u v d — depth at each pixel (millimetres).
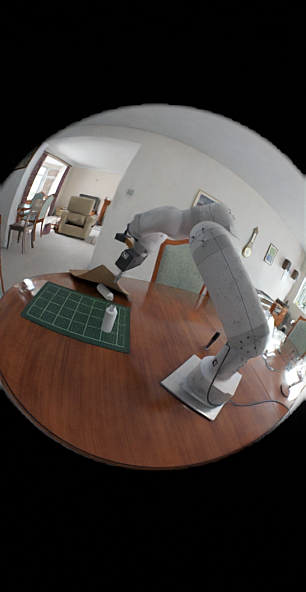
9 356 217
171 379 399
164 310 747
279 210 2196
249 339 214
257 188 1998
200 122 830
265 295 2887
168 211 385
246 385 453
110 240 2239
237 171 1829
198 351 569
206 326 761
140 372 397
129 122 1148
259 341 209
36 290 480
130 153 2754
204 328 737
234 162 1570
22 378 199
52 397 213
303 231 2047
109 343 445
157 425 256
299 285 3335
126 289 780
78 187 5327
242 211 2328
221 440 216
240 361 313
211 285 263
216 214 341
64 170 4070
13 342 260
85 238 3896
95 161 3940
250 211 2343
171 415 294
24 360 245
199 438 229
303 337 1027
